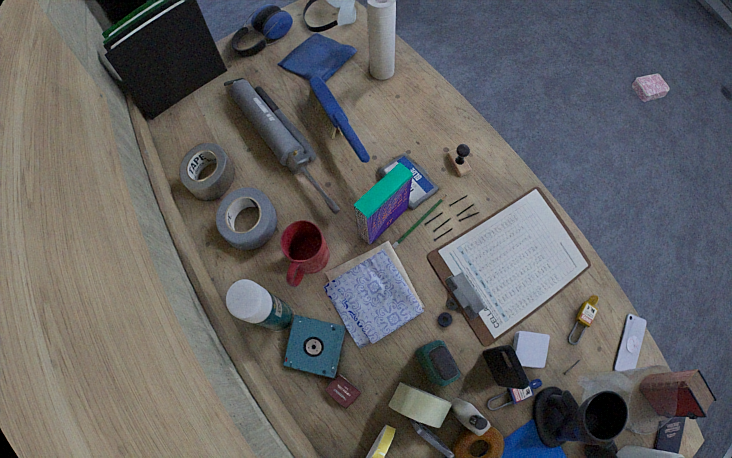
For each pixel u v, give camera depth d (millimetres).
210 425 369
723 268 1625
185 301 615
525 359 687
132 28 724
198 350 537
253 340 743
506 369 603
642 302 1600
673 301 1586
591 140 1942
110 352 275
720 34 2531
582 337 724
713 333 1489
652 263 1671
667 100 2081
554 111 2012
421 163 879
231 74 1000
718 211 1764
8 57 252
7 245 189
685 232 1724
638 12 2465
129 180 648
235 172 883
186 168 819
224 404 492
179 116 955
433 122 920
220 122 939
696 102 2094
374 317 745
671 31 2409
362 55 1006
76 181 373
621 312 738
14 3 270
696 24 2526
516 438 651
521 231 811
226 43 1052
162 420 285
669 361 1469
